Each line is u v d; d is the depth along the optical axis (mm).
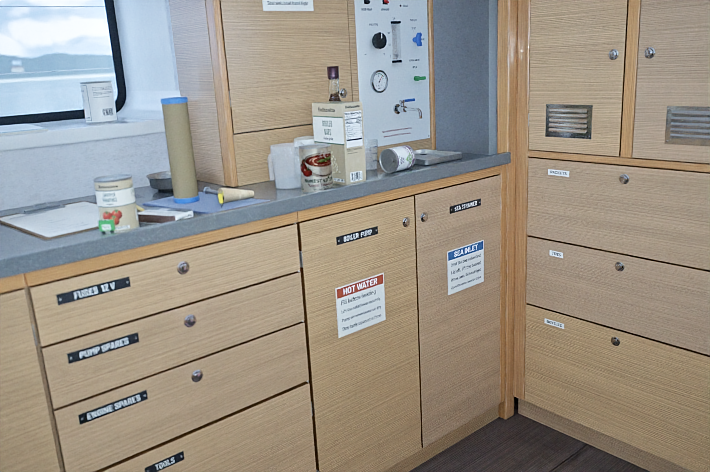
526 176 2032
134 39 2034
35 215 1524
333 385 1707
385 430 1868
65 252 1198
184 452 1448
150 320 1343
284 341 1578
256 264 1488
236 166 1754
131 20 2021
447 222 1891
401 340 1848
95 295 1259
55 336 1225
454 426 2077
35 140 1644
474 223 1972
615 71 1744
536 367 2160
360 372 1763
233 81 1706
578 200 1910
